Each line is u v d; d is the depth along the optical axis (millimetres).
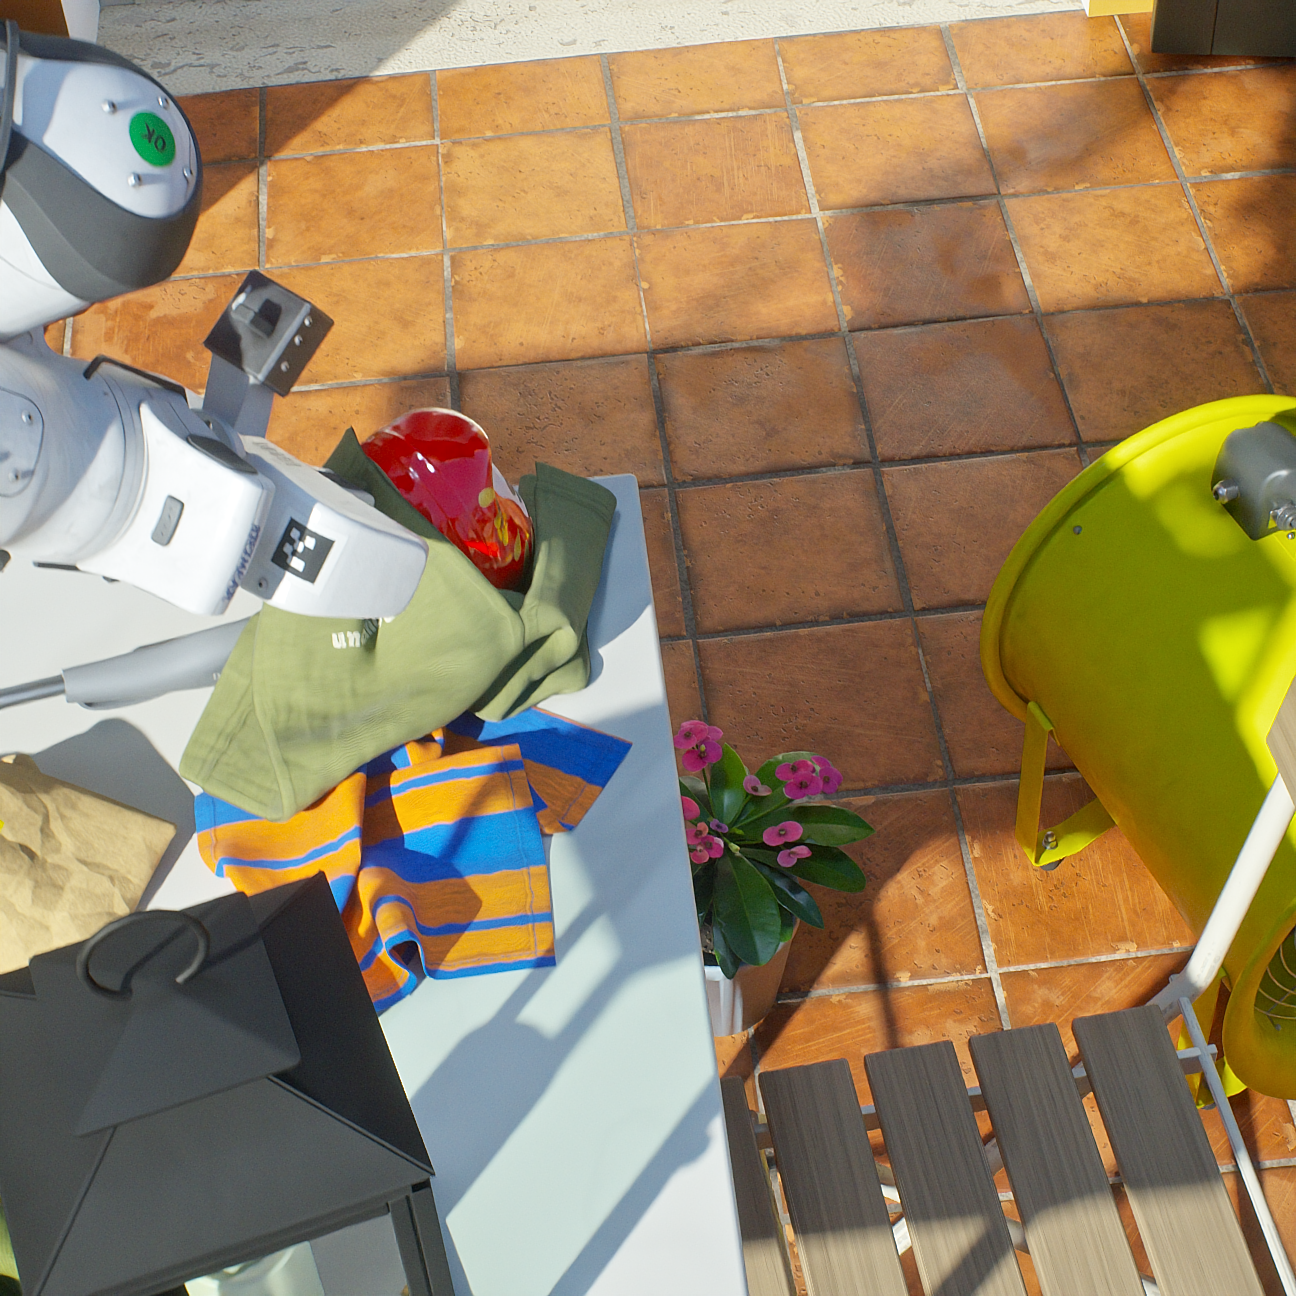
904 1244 1648
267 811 1207
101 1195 842
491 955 1168
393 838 1215
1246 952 1742
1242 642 1779
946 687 2261
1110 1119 1421
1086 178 2768
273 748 1202
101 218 946
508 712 1261
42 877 1168
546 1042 1135
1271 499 1794
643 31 3005
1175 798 1794
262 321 1100
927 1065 1452
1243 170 2766
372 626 1242
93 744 1272
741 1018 1995
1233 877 1419
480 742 1259
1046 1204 1386
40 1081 876
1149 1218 1377
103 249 953
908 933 2077
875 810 2168
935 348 2582
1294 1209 1883
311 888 941
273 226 2776
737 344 2602
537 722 1266
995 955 2057
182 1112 853
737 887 1885
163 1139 850
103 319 2679
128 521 1049
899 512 2419
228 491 1036
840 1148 1417
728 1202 1075
